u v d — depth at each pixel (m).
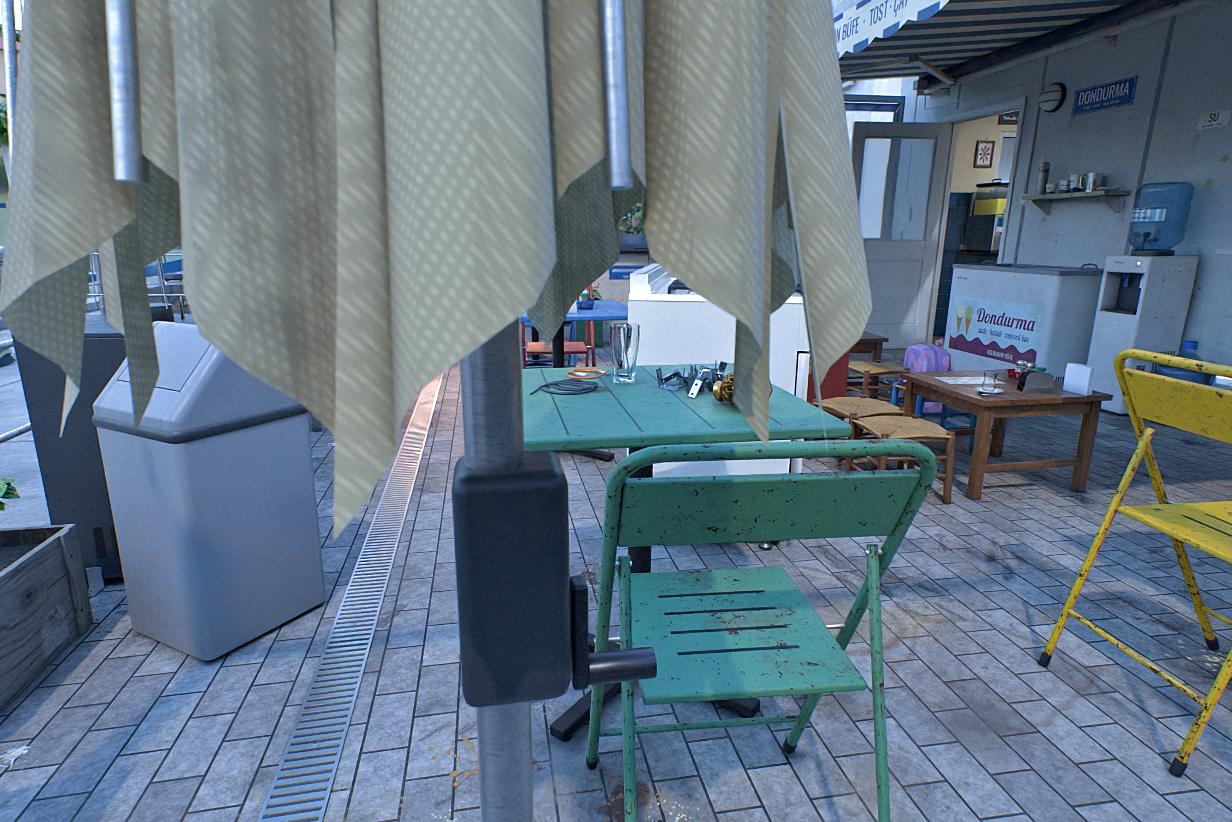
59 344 0.369
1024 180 5.686
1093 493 3.161
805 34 0.364
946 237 7.641
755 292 0.329
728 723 1.454
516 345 0.484
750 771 1.518
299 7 0.269
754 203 0.321
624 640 1.042
